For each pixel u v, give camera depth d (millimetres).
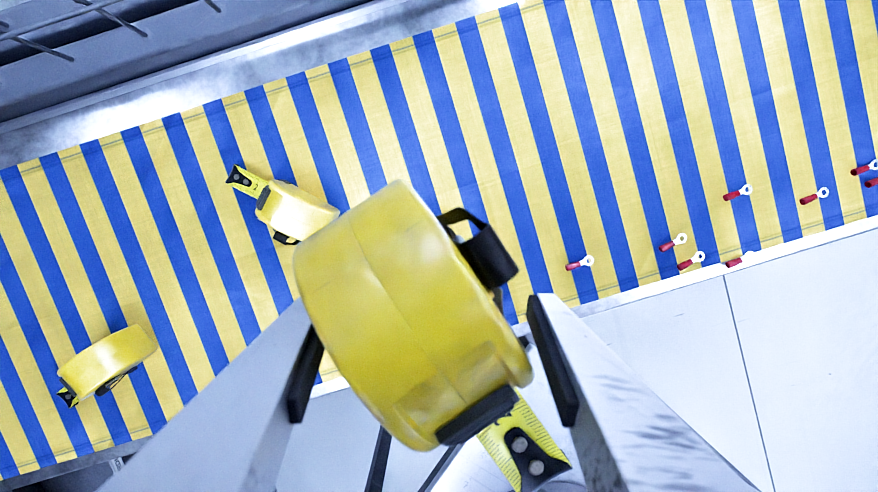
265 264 356
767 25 337
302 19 322
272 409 64
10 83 307
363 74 339
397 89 341
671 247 357
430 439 80
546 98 342
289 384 72
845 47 339
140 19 322
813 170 350
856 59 340
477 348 73
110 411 370
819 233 357
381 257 74
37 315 360
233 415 63
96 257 355
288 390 71
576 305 362
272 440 64
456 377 74
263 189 312
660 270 359
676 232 355
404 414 74
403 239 74
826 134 347
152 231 353
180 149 345
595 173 349
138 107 343
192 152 346
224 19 303
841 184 351
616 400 69
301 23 328
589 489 67
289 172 348
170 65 329
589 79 341
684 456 60
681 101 343
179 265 356
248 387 68
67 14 253
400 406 73
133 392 368
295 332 82
